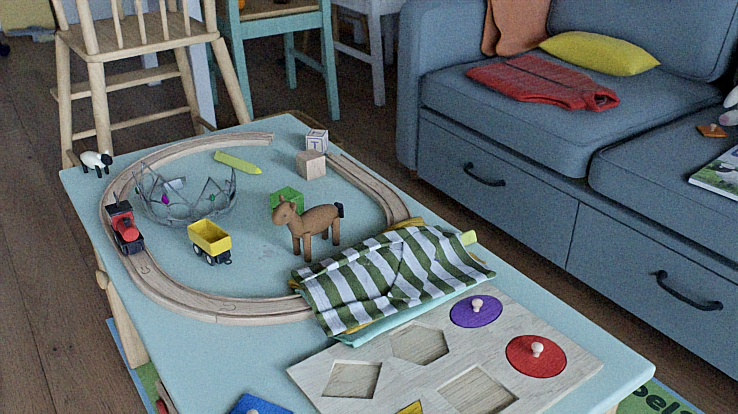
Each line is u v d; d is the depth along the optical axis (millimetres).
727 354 1238
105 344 1407
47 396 1273
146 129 2445
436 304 774
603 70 1730
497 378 675
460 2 1810
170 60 3201
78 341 1415
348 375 686
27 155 2247
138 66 3119
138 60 3204
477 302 761
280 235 933
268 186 1063
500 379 674
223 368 699
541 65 1733
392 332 741
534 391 659
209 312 769
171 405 1169
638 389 1285
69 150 1899
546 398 651
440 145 1841
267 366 702
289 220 820
